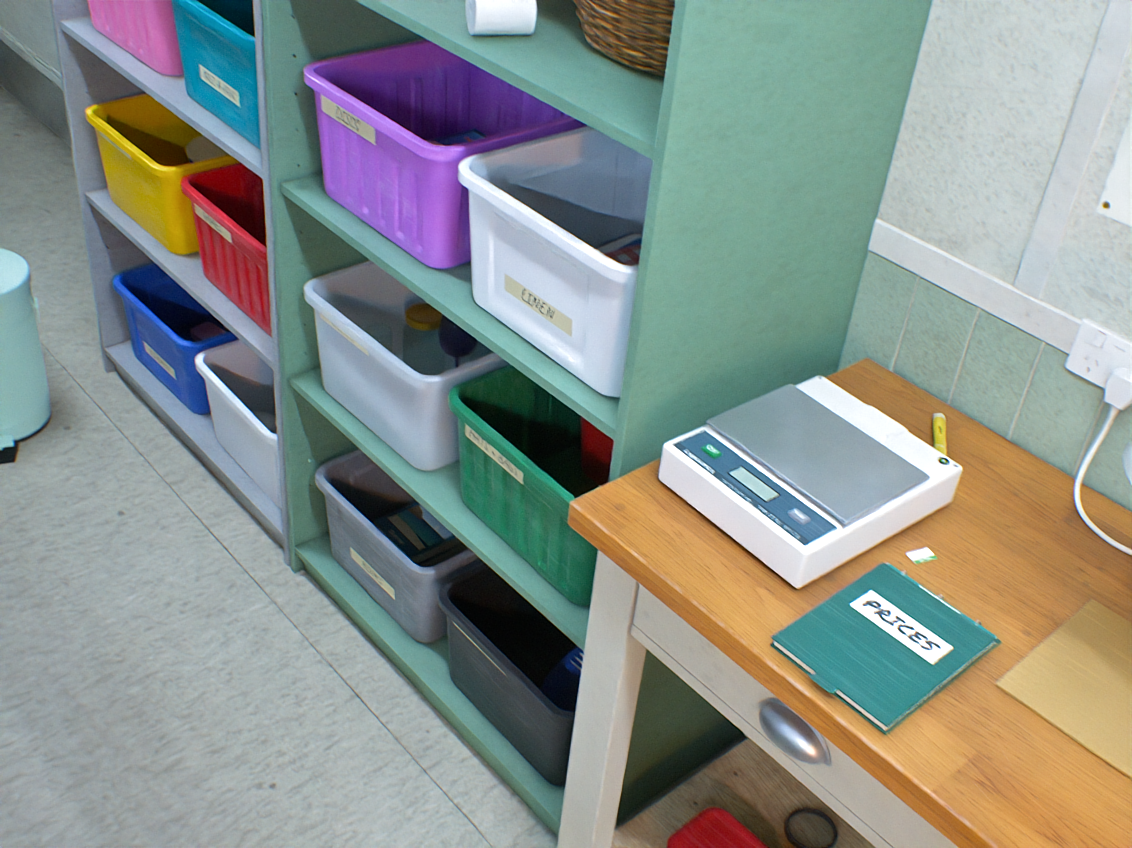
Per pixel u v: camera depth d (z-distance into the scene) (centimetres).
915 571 149.5
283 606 261.0
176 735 232.4
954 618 141.4
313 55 208.7
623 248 193.6
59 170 409.5
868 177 172.6
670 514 154.2
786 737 139.1
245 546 274.5
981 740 129.3
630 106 152.9
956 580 148.8
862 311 187.0
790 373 185.4
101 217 298.9
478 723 230.7
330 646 253.2
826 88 155.9
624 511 153.9
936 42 163.5
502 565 203.3
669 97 138.5
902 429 161.5
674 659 155.1
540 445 223.9
